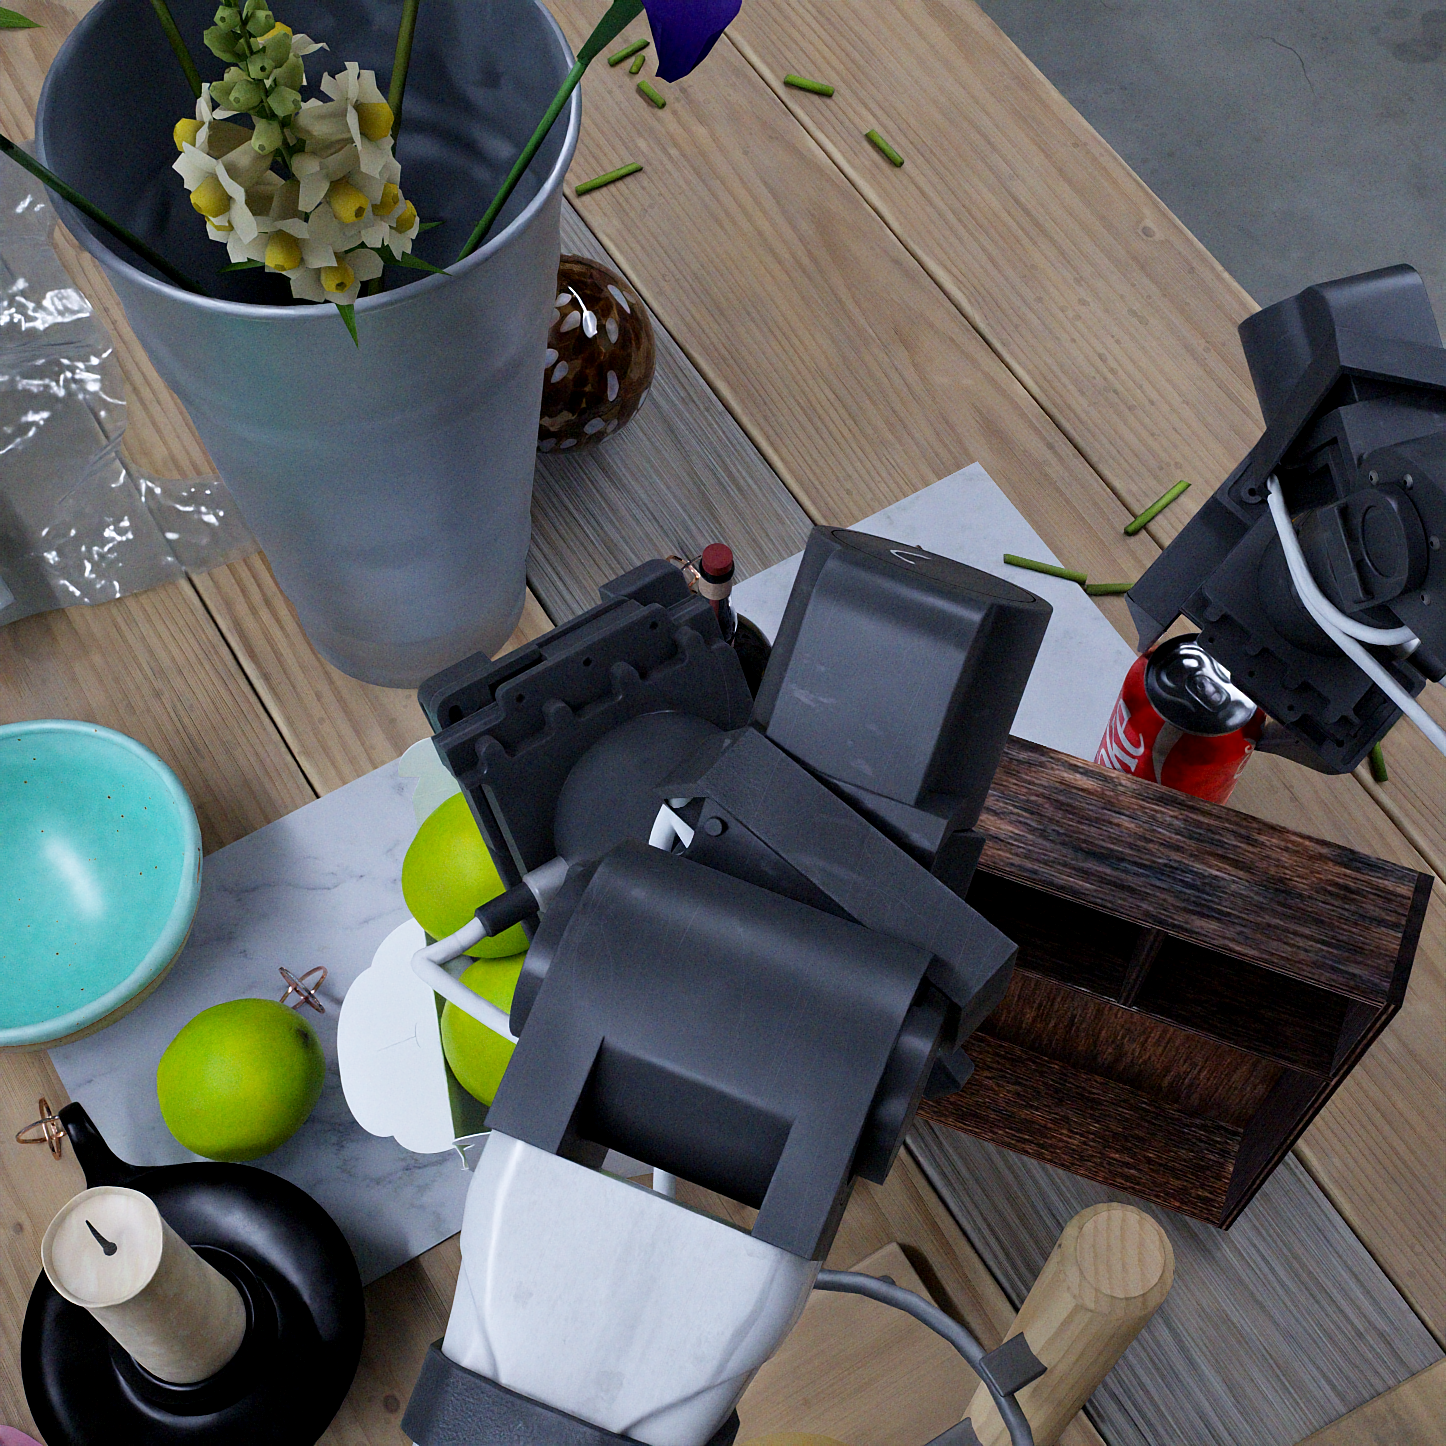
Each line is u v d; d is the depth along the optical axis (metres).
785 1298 0.392
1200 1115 0.937
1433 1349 0.896
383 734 1.030
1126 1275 0.531
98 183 0.824
